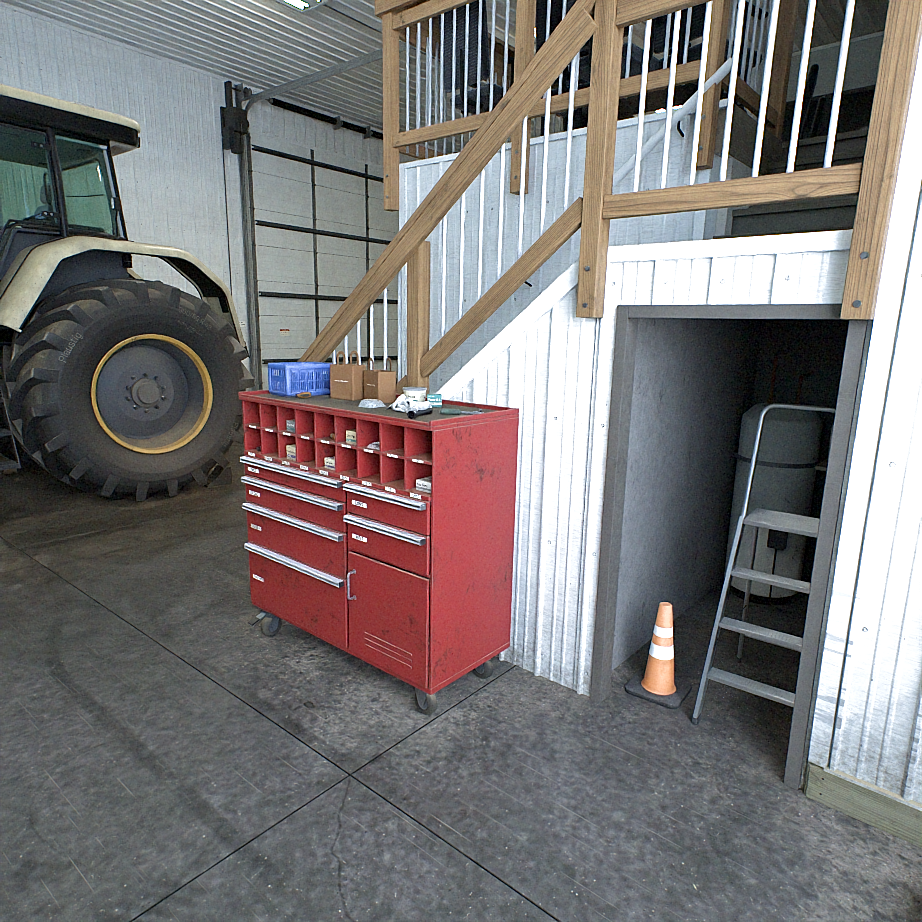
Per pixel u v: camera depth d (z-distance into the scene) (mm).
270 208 11732
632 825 2367
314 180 12331
